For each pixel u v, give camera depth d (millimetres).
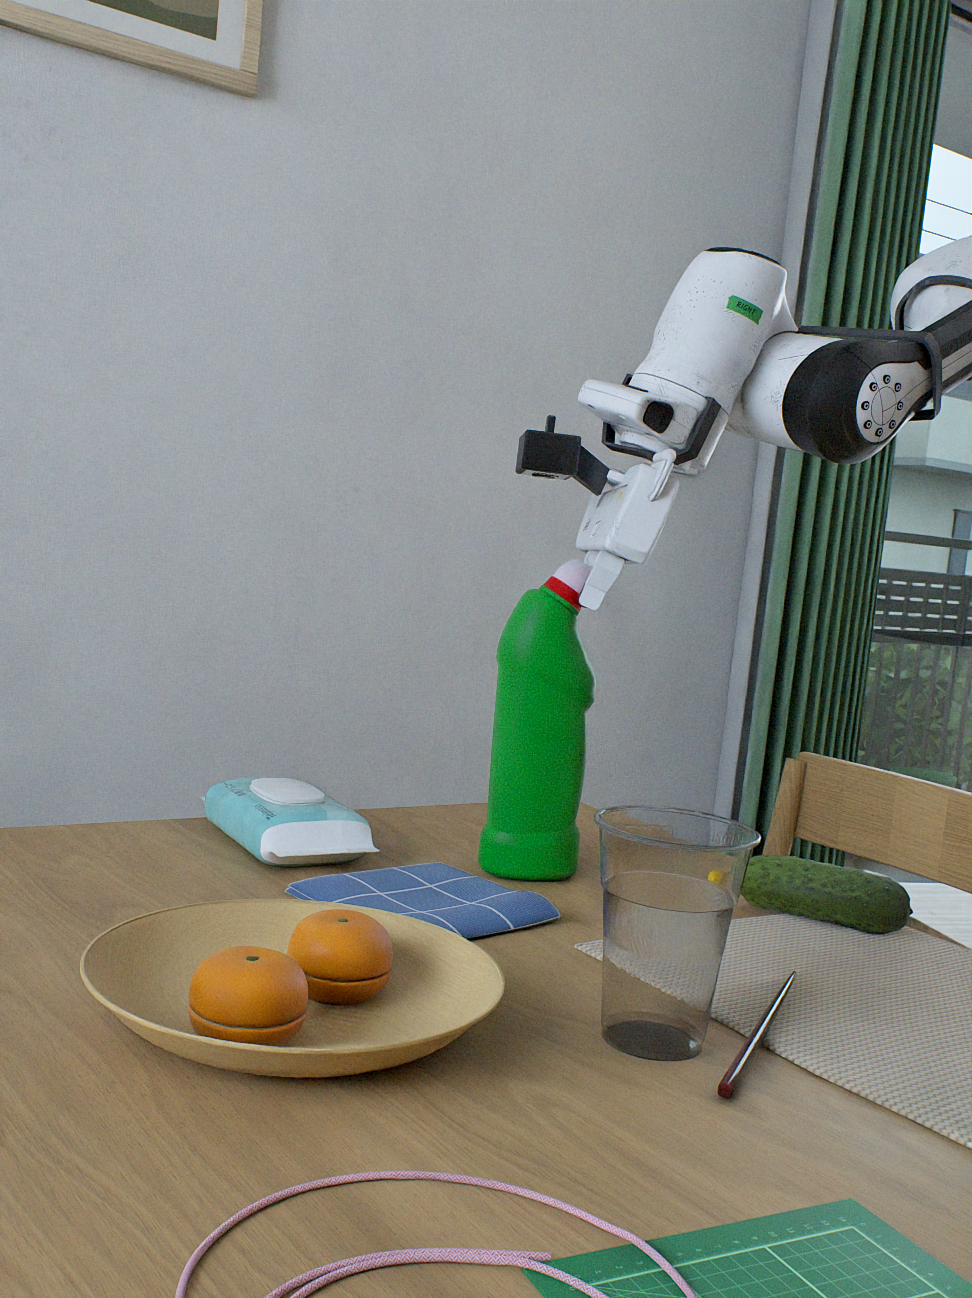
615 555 1048
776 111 1808
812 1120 684
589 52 1617
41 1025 706
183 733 1438
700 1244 548
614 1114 668
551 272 1631
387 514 1546
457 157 1532
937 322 1087
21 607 1319
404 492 1555
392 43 1464
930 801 1295
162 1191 552
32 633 1329
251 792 1115
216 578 1434
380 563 1549
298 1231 532
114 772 1399
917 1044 802
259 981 680
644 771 1840
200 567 1422
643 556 992
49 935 846
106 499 1353
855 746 1839
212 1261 505
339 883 985
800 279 1817
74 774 1374
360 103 1452
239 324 1408
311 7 1404
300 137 1418
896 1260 551
